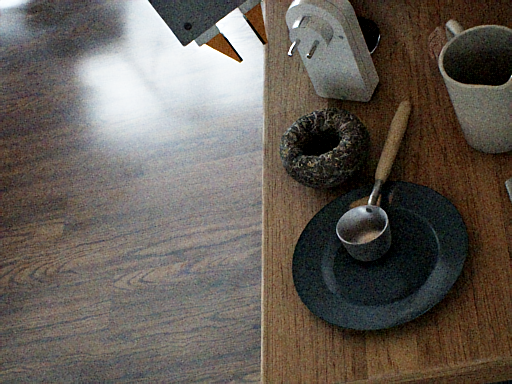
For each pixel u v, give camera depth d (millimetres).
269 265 1005
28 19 2945
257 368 2055
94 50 2777
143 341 2179
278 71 1153
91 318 2257
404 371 896
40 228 2461
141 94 2620
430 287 919
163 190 2408
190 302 2199
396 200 985
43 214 2484
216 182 2371
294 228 1021
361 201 997
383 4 1163
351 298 946
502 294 908
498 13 1100
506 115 948
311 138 1040
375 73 1081
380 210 958
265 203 1051
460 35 969
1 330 2317
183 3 900
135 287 2269
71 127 2630
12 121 2714
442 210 960
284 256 1005
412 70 1092
